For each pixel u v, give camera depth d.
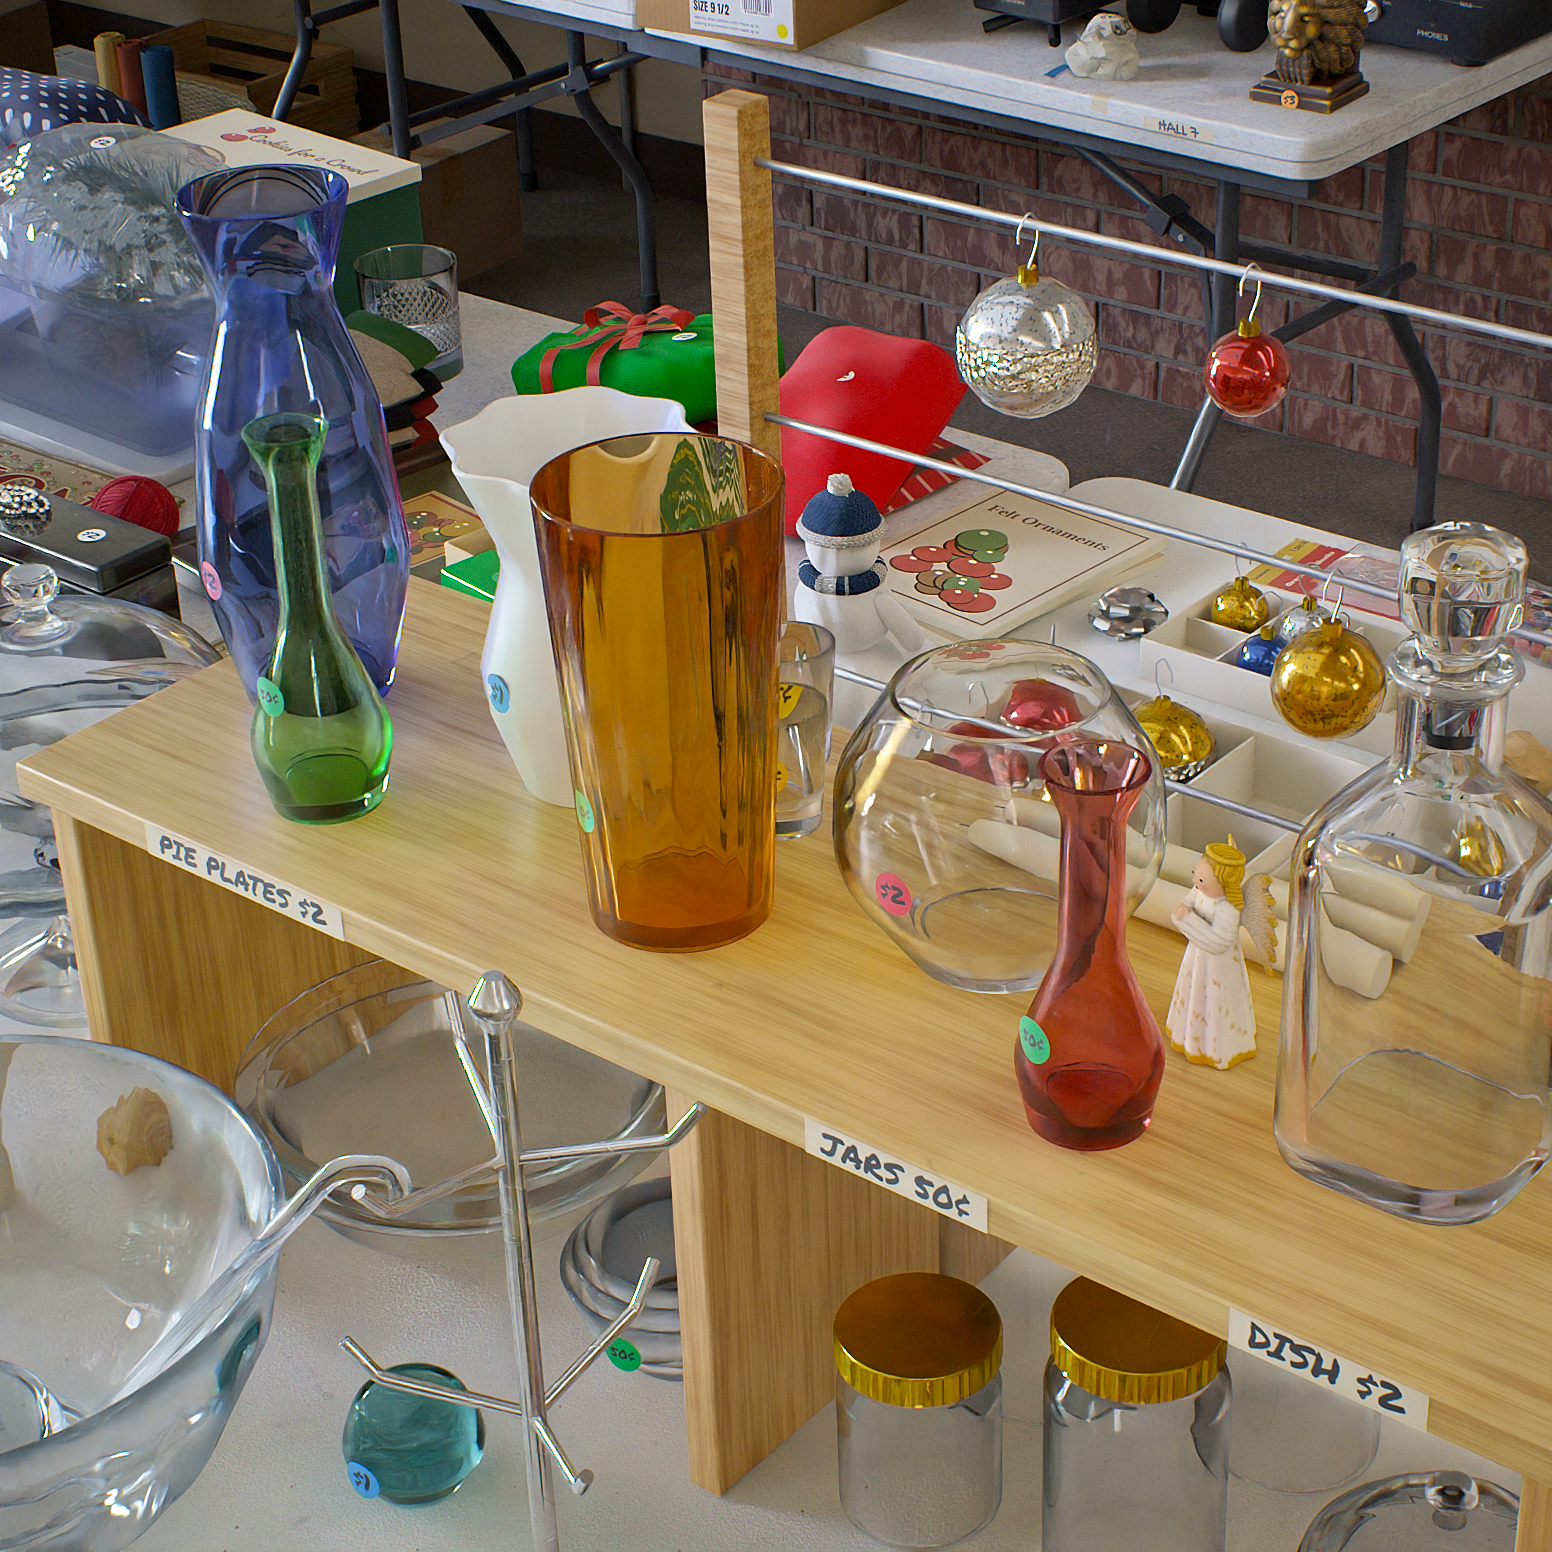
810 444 2.209
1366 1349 1.086
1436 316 1.321
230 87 5.310
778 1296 1.375
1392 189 3.605
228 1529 1.380
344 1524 1.381
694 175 5.144
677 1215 1.320
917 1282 1.355
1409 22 3.210
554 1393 1.192
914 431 2.281
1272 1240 1.141
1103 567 2.166
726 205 1.543
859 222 4.567
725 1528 1.370
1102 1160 1.187
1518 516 3.993
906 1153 1.195
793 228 4.661
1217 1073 1.234
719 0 3.358
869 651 1.953
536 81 4.429
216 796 1.457
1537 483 4.012
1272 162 3.050
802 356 2.338
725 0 3.353
